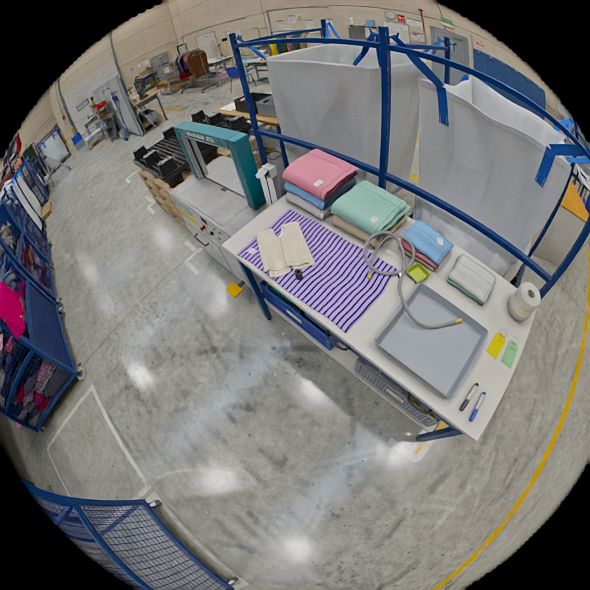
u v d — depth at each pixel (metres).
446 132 1.254
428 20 2.841
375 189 1.357
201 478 1.693
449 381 0.996
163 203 3.027
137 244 2.988
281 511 1.533
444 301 1.135
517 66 2.149
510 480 1.311
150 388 2.086
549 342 1.770
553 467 1.188
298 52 1.692
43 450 1.767
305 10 4.444
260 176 1.451
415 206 1.845
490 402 0.919
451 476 1.475
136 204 3.453
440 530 1.266
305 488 1.606
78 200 4.142
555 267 2.110
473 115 1.017
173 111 5.609
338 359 1.791
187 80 7.053
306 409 1.886
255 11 5.099
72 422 1.960
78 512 0.721
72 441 1.854
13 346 1.300
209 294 2.466
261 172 1.455
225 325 2.292
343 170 1.357
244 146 1.367
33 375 1.604
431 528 1.294
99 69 6.088
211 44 6.927
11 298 1.441
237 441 1.820
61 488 1.540
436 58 0.752
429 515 1.357
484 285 1.122
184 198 1.958
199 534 1.449
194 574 1.096
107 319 2.506
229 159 2.149
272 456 1.744
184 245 2.829
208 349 2.204
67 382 1.978
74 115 7.050
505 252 1.450
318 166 1.382
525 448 1.406
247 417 1.903
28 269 2.192
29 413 1.615
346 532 1.400
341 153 1.929
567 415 1.387
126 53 6.579
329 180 1.336
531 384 1.650
